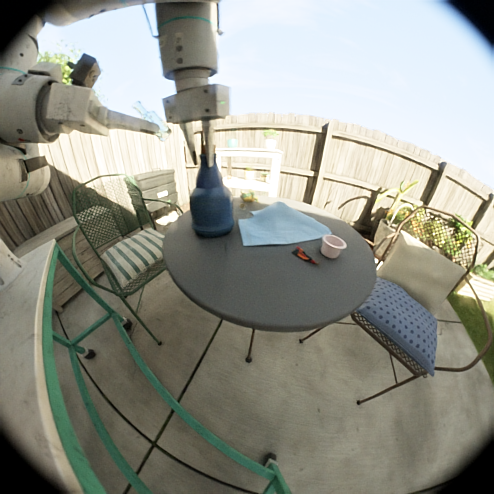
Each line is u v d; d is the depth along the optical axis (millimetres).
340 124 1298
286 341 711
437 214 1209
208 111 164
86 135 753
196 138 2028
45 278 159
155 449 207
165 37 68
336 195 1841
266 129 1656
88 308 686
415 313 297
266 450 264
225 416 387
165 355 588
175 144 1951
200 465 193
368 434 236
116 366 462
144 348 592
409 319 289
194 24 62
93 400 274
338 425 314
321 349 656
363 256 301
